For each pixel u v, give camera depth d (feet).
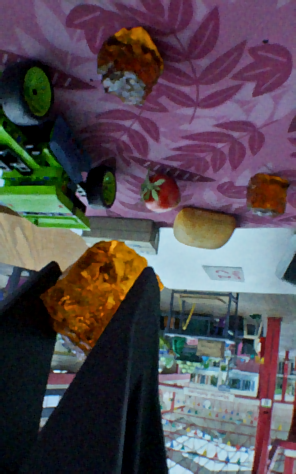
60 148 1.001
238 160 1.112
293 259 1.414
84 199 1.627
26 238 3.496
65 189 1.100
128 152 1.176
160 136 1.057
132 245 1.794
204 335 15.954
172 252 2.259
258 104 0.842
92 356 0.306
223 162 1.140
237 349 55.105
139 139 1.091
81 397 0.267
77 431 0.239
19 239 3.582
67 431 0.241
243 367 96.125
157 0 0.606
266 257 2.061
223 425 119.447
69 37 0.723
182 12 0.624
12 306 0.419
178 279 3.027
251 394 119.195
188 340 43.354
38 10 0.658
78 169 1.119
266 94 0.801
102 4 0.630
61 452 0.226
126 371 0.284
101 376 0.282
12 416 0.416
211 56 0.721
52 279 0.478
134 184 1.404
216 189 1.333
